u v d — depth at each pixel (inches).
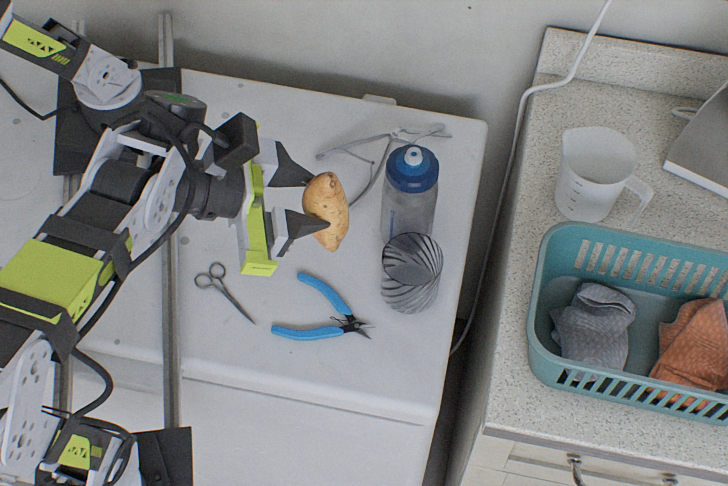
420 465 55.41
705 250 45.28
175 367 47.48
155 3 60.34
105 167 34.04
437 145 56.16
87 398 56.53
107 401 56.24
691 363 45.54
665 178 52.82
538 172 52.85
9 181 54.15
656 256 46.31
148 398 54.32
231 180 37.55
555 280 48.94
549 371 44.09
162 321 48.85
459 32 57.06
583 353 45.02
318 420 51.71
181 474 44.39
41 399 29.77
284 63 62.67
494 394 45.84
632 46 53.82
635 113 55.22
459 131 56.75
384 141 56.23
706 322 46.03
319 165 55.21
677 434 44.98
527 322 43.11
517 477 53.82
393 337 49.51
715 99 46.80
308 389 48.12
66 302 29.66
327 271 51.50
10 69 58.54
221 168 35.90
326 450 55.63
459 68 59.68
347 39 59.54
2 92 57.57
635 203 51.89
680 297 48.28
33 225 52.64
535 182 52.49
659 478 50.39
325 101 57.74
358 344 49.25
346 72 62.17
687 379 45.33
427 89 61.95
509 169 62.59
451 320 50.25
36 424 29.96
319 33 59.60
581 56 52.47
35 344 28.28
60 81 56.76
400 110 57.50
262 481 63.62
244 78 64.81
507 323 47.87
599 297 47.67
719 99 46.66
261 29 60.37
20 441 29.54
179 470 44.49
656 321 48.01
